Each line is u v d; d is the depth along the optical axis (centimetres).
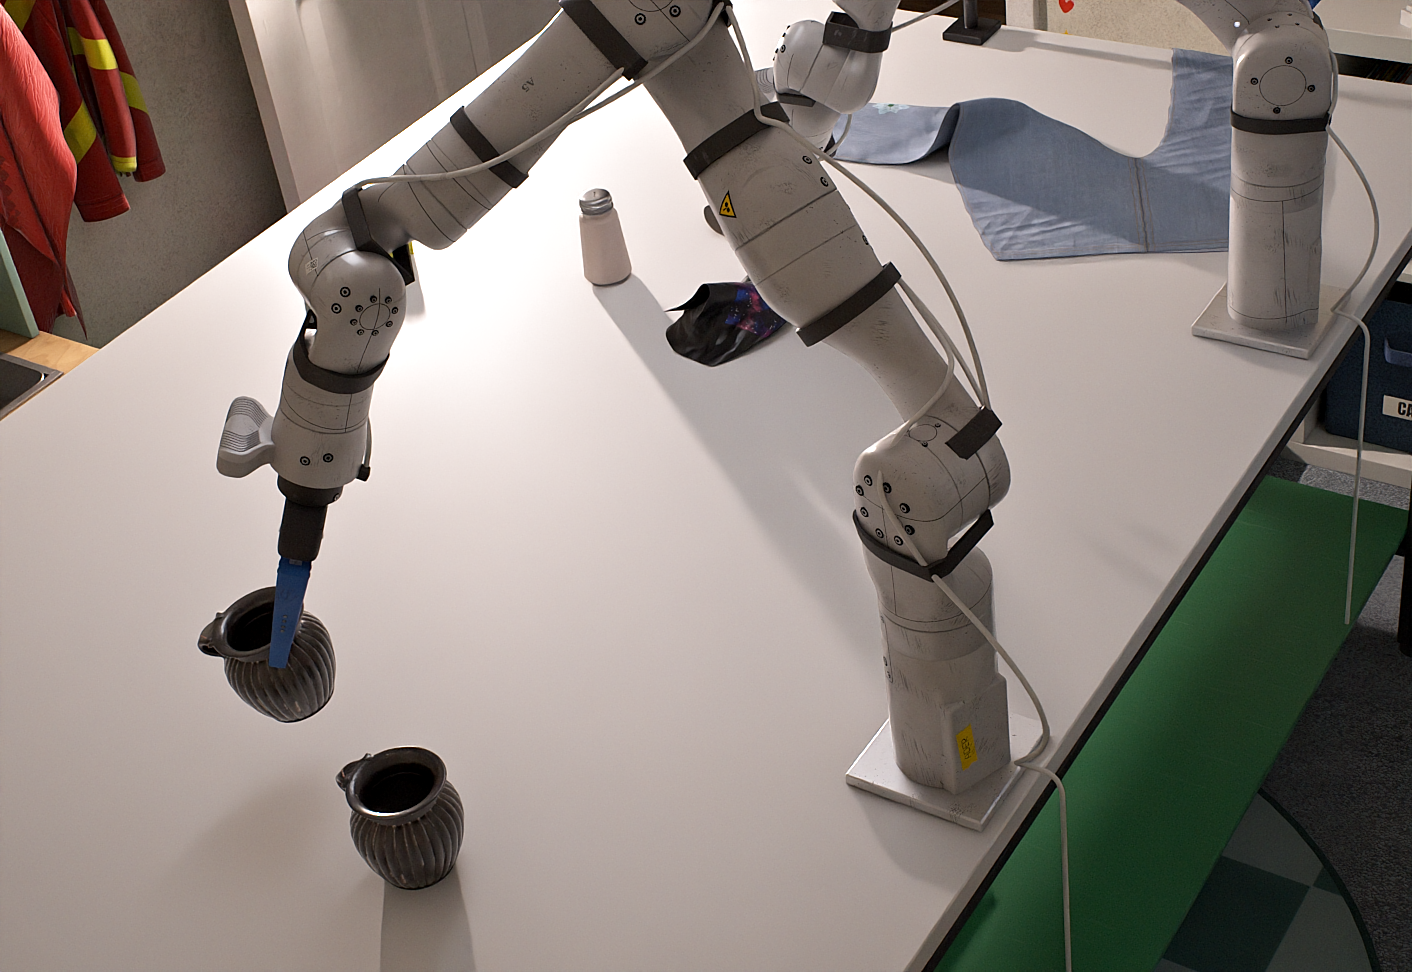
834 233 156.7
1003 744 174.1
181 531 219.3
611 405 227.6
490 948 168.3
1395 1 303.3
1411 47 294.2
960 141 258.2
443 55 387.3
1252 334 220.7
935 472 156.0
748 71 156.3
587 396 229.6
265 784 186.9
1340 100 260.5
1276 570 290.1
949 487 156.3
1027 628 190.4
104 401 241.6
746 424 221.5
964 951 244.1
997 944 244.3
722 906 168.7
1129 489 204.6
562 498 215.3
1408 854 277.0
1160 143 257.4
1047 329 228.5
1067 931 183.8
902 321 158.6
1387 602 316.1
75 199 340.3
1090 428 213.2
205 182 370.7
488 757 186.0
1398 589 318.1
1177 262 235.9
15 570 217.5
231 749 191.2
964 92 275.1
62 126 332.2
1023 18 372.3
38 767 192.6
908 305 235.9
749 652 192.7
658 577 203.1
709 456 217.8
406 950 169.3
